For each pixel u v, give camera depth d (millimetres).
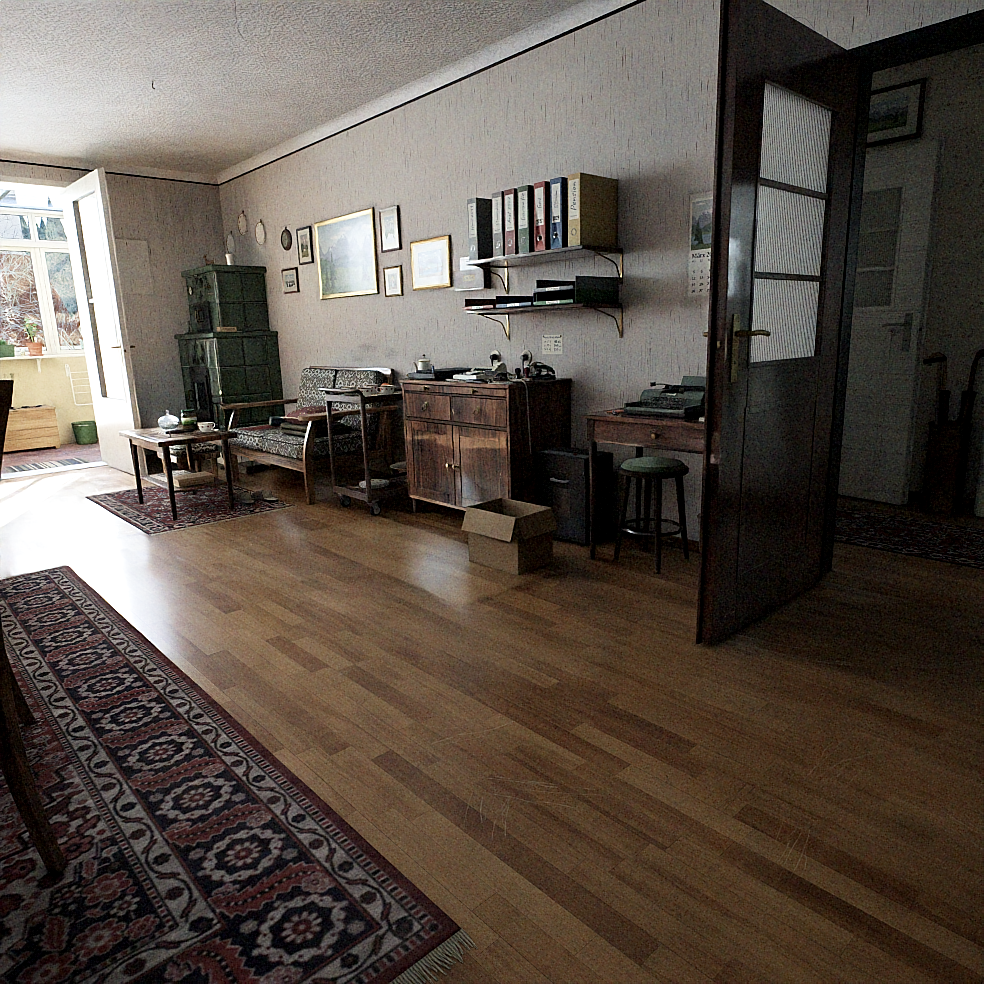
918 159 3793
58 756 1879
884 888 1366
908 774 1706
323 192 5337
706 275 3145
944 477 3930
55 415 7454
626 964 1220
